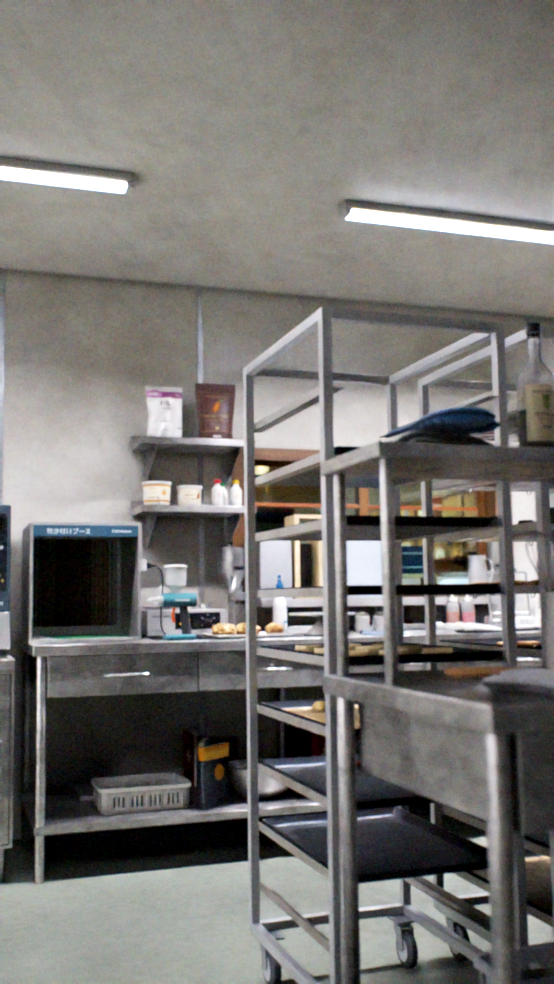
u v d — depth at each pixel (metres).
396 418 2.896
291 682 3.888
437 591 2.241
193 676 3.767
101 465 4.470
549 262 4.431
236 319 4.749
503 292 4.862
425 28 2.589
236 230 3.993
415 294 4.874
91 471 4.453
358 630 4.421
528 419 2.068
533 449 1.929
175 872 3.649
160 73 2.792
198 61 2.732
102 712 4.359
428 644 2.860
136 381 4.562
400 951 2.690
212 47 2.664
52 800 4.007
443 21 2.558
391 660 1.809
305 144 3.242
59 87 2.861
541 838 2.482
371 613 4.813
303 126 3.118
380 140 3.221
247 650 2.691
